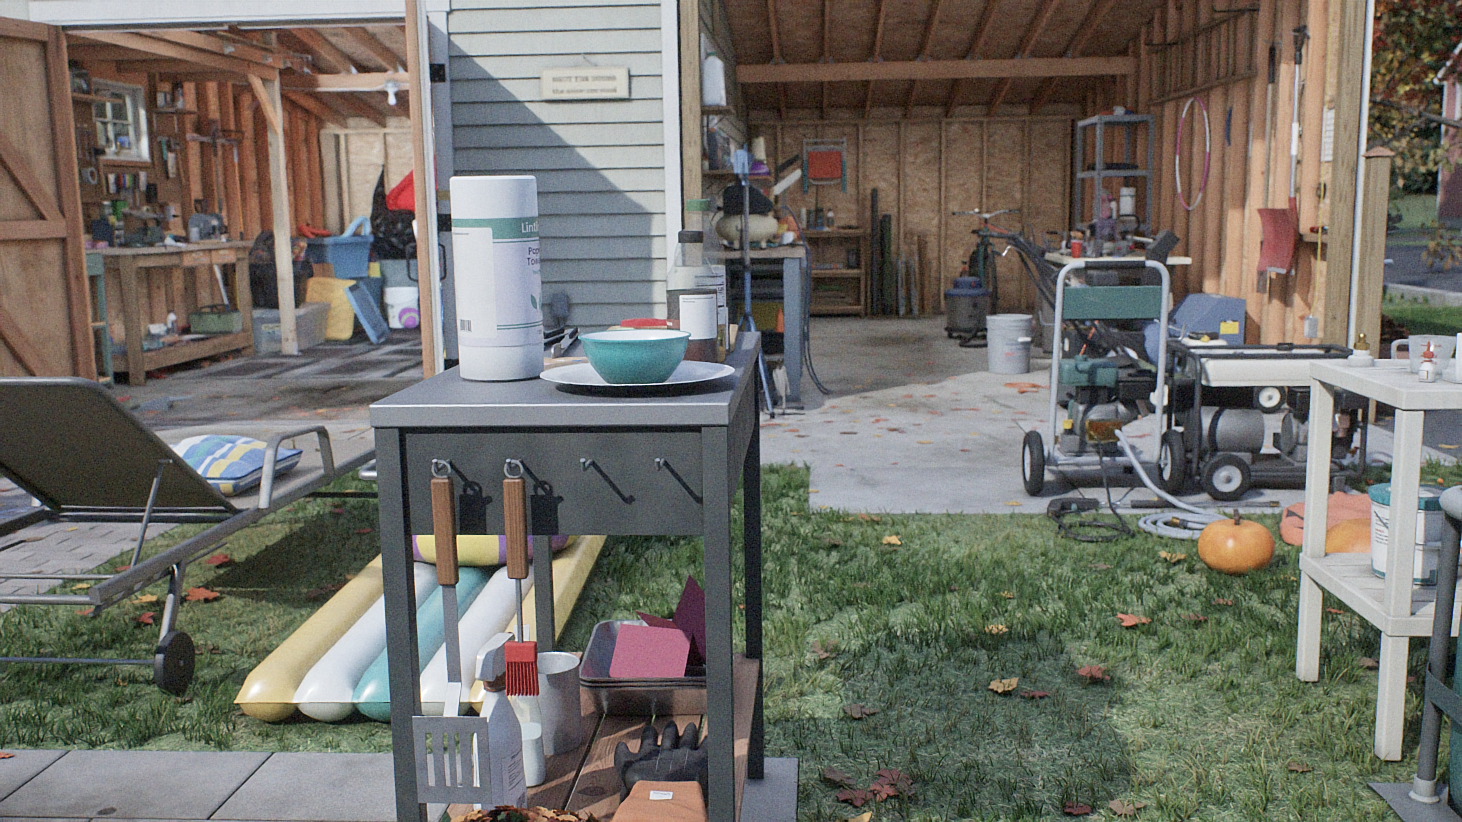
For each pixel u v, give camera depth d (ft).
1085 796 8.216
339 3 21.756
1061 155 42.777
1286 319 24.457
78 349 22.567
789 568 13.462
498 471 5.407
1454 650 10.418
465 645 9.906
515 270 5.894
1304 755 8.768
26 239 21.622
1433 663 7.884
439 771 5.452
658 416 5.290
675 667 7.732
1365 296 21.067
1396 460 8.371
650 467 5.365
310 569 13.706
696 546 13.787
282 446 14.859
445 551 5.345
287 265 33.814
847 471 18.219
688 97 21.725
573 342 7.601
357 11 21.758
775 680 10.301
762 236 24.514
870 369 29.334
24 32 21.296
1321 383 9.693
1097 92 39.487
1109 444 16.899
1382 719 8.601
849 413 23.242
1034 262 24.062
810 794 8.205
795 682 10.146
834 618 11.817
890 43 35.747
